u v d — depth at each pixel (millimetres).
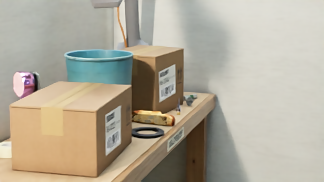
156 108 1671
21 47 1510
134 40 1924
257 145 1984
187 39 2009
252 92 1964
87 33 1883
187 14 1996
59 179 1188
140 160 1305
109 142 1266
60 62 1718
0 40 1419
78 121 1187
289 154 1954
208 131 2032
